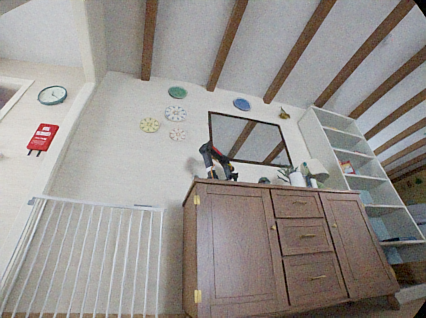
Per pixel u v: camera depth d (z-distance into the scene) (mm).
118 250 1239
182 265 1274
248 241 1046
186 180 1688
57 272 1058
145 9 1714
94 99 1947
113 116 1881
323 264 1064
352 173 1936
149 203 1491
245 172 1895
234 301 852
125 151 1695
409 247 1685
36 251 1085
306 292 946
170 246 1348
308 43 1910
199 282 865
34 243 1106
